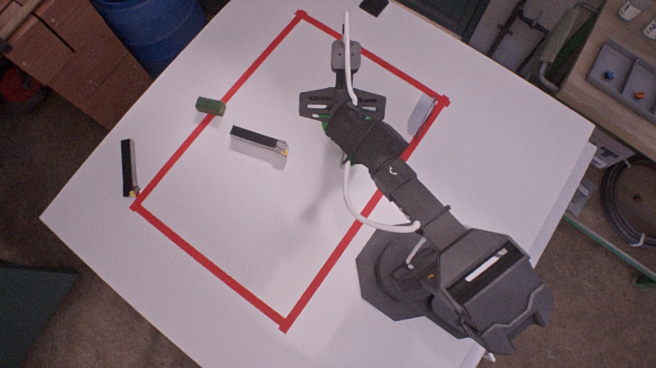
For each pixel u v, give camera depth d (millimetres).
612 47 981
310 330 813
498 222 864
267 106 951
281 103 952
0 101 1688
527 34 1634
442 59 976
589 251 1669
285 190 895
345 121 550
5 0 1106
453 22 1890
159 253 862
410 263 708
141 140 936
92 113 1503
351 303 826
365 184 894
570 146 908
